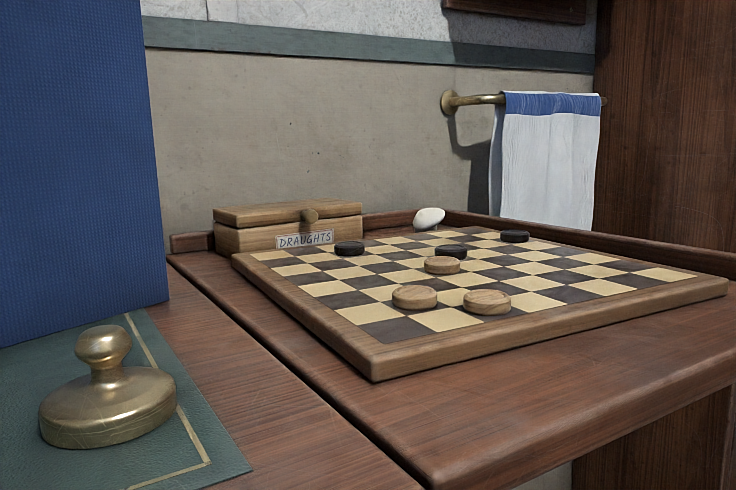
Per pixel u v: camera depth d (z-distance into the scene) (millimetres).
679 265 481
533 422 235
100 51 364
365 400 258
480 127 855
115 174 381
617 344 319
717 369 297
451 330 309
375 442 234
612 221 971
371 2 724
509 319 325
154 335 350
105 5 364
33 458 216
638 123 907
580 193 874
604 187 976
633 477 998
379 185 775
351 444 222
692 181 844
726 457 854
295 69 684
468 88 831
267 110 673
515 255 494
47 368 302
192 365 304
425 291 352
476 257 490
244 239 547
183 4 605
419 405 252
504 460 217
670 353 305
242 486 196
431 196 826
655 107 879
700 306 385
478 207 879
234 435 231
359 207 619
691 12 815
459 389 267
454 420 238
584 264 455
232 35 634
